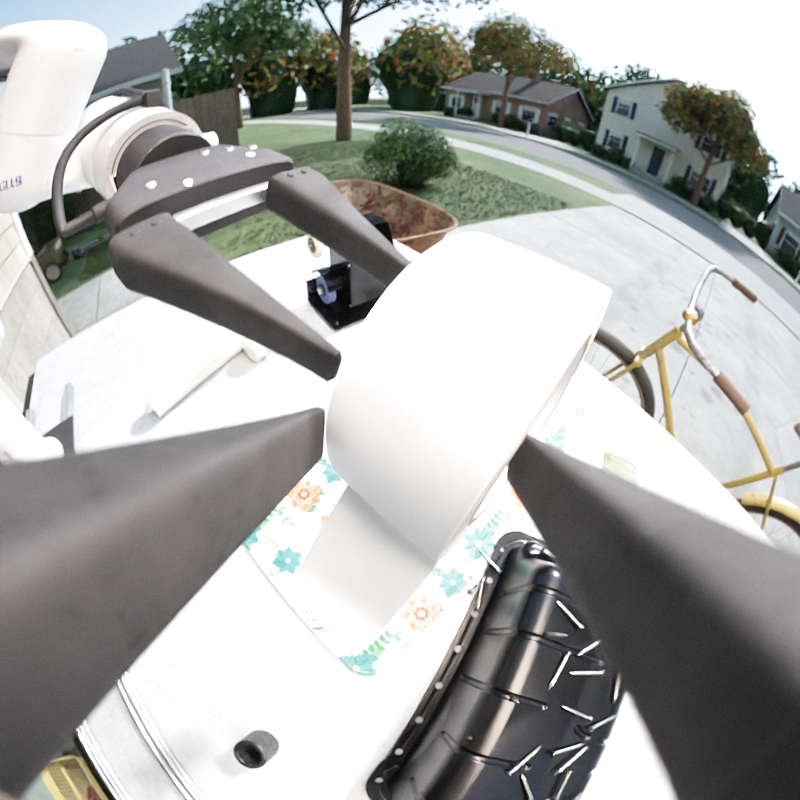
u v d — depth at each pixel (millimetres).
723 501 445
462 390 72
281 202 154
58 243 2409
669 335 802
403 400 79
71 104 84
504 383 68
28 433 323
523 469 82
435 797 135
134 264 95
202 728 220
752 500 710
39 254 2218
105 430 473
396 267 145
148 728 187
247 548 383
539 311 72
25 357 804
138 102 109
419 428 77
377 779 208
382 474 87
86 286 2320
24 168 83
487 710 192
